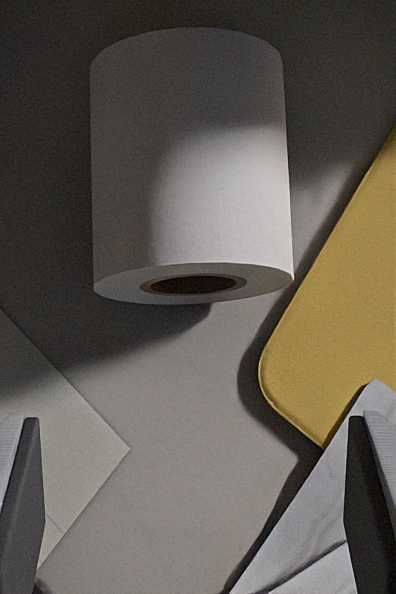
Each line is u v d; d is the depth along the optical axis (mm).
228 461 269
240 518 266
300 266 275
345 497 144
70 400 270
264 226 235
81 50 285
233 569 265
